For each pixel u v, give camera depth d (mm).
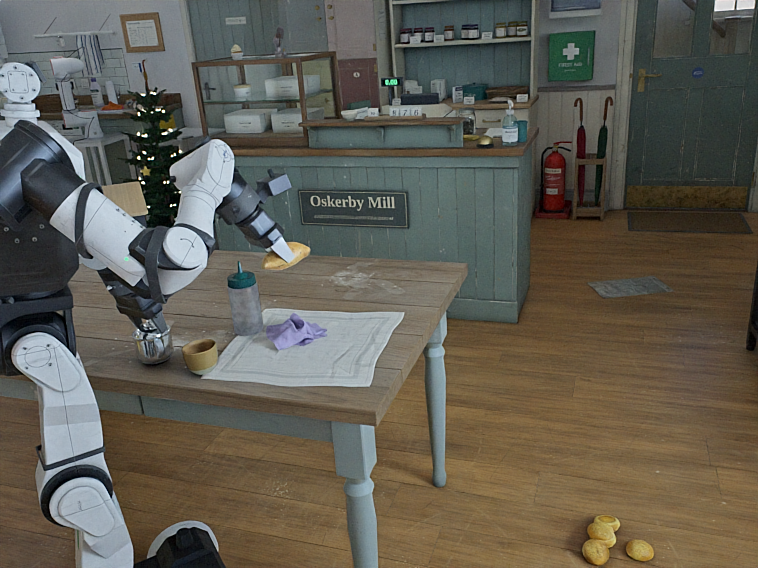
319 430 1587
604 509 2272
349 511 1643
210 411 1676
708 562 2041
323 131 3583
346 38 5069
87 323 1953
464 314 3692
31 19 6503
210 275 2256
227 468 2612
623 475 2425
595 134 5225
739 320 3486
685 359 3155
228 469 2605
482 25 5154
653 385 2964
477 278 3606
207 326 1878
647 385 2967
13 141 1090
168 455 2717
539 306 3801
